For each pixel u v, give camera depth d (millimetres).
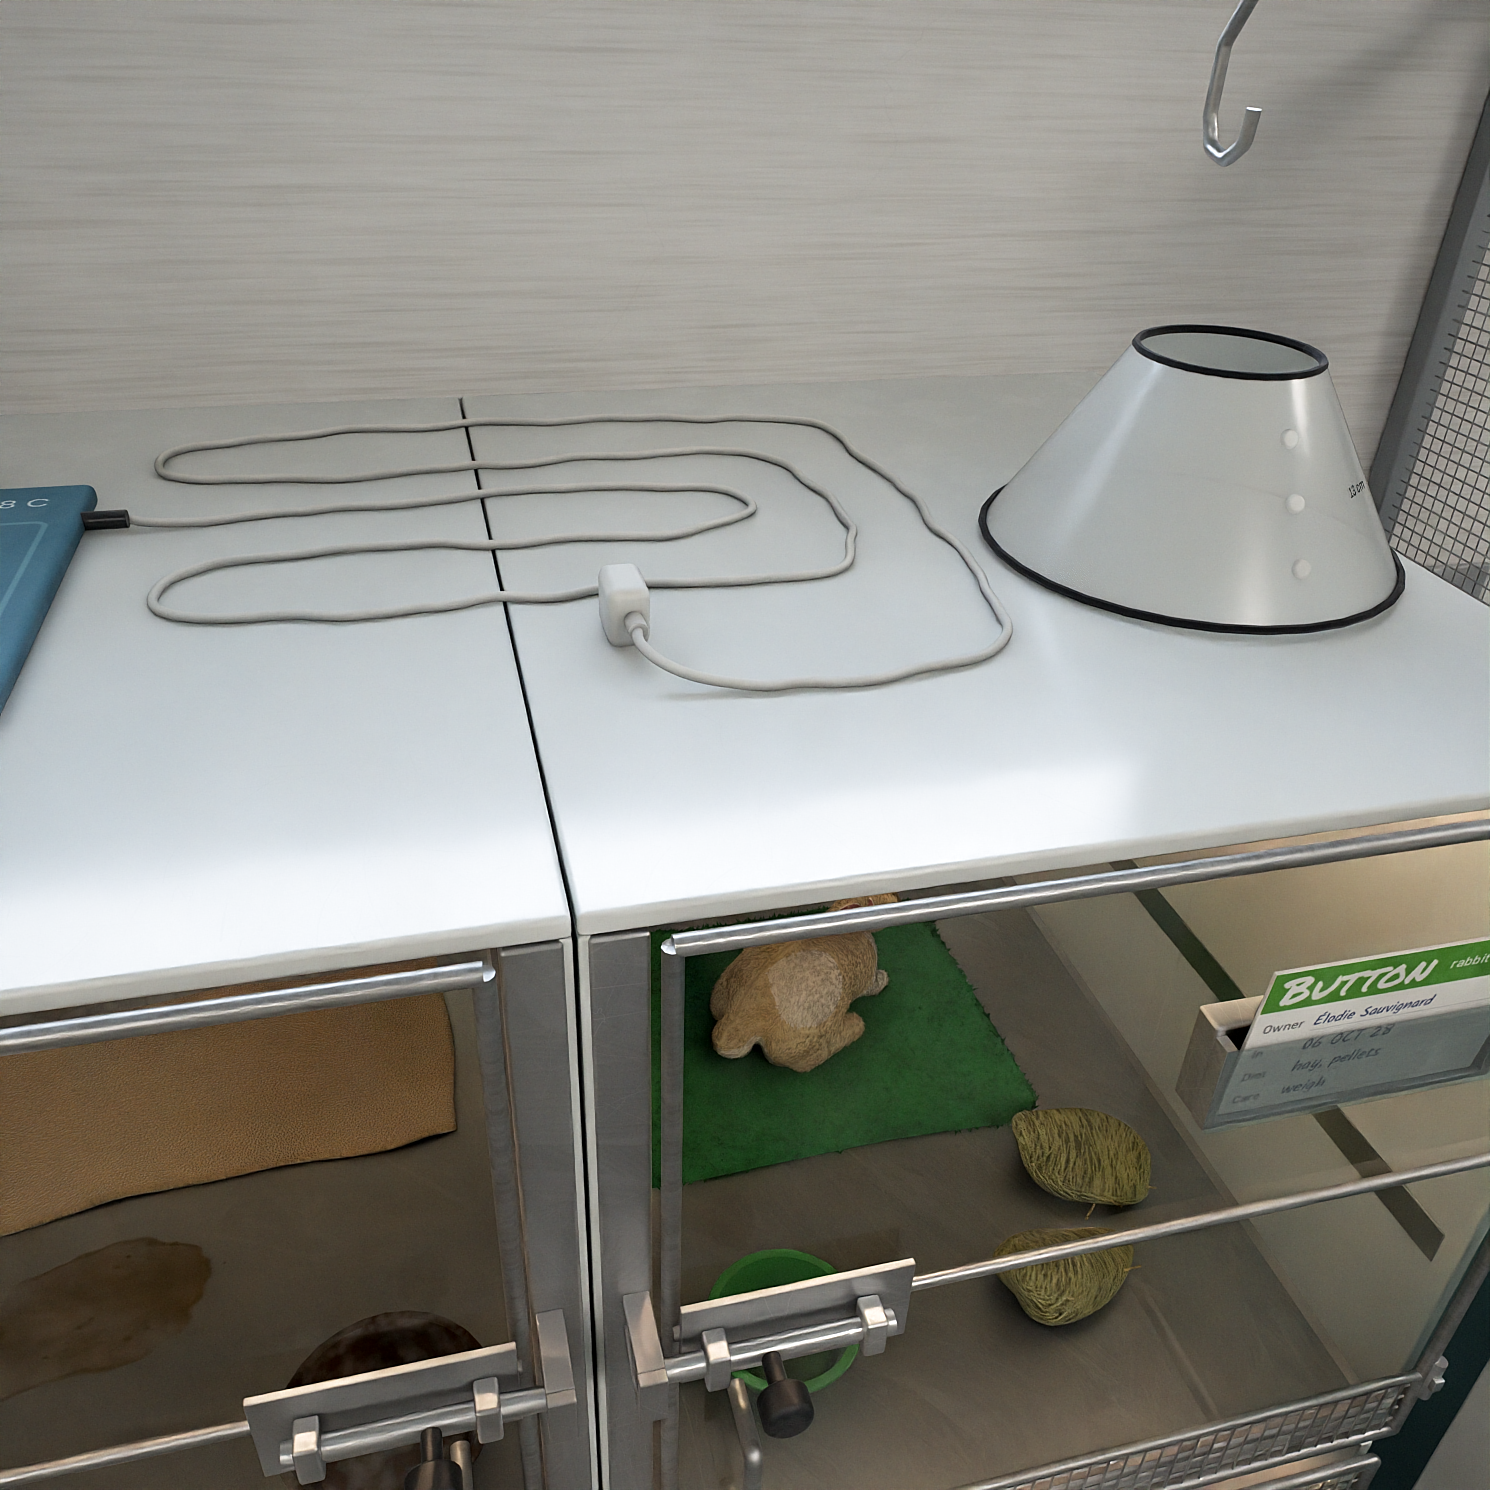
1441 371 1278
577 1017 557
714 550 820
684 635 717
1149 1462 874
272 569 772
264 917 500
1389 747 641
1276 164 1152
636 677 674
